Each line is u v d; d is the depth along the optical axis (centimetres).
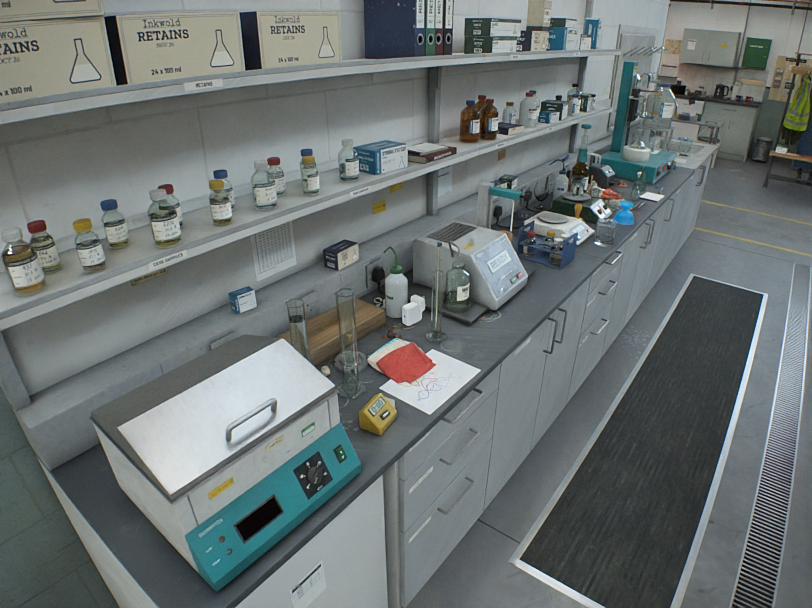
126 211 118.5
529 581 179.7
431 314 169.9
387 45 153.0
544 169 287.6
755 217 538.0
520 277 181.6
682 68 818.6
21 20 72.1
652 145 427.5
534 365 189.6
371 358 143.9
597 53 258.7
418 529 148.9
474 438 152.3
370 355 146.3
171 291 133.1
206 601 83.1
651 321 341.9
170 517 82.2
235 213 128.2
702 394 272.2
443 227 187.3
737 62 765.8
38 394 110.8
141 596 92.6
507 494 215.6
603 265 228.4
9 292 90.5
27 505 117.3
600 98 352.4
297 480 97.1
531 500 212.6
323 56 123.2
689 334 326.3
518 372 177.2
